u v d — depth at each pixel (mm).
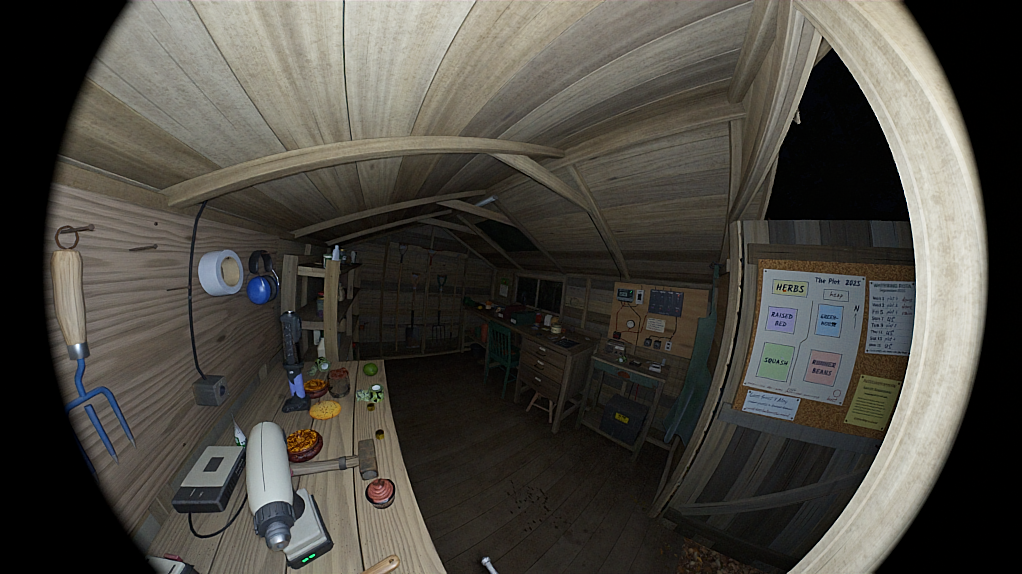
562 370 1370
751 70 144
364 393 496
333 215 722
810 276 291
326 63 118
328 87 154
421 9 106
